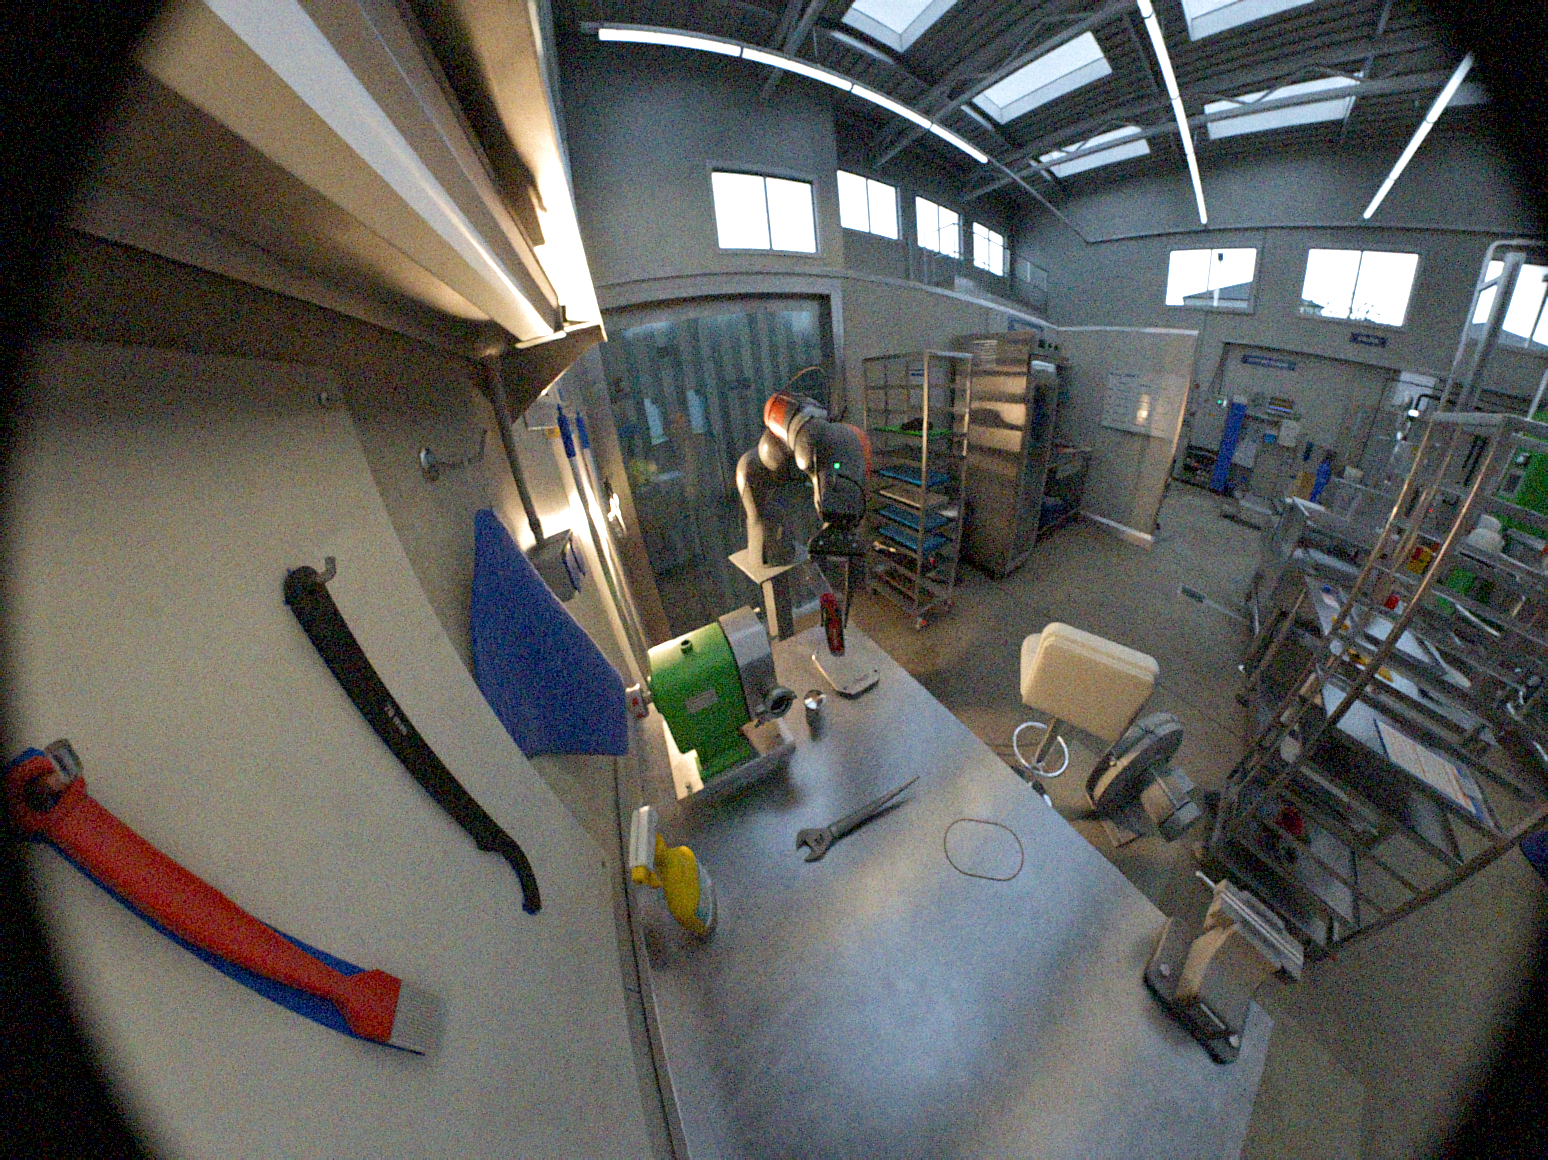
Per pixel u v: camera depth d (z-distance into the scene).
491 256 0.119
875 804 0.576
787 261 4.345
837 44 2.592
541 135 0.107
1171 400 2.325
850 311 2.003
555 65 1.519
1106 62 1.969
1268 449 3.475
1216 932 0.219
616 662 0.937
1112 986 0.272
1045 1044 0.252
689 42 1.649
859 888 0.485
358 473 0.135
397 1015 0.063
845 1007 0.348
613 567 1.376
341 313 0.115
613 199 2.969
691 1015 0.346
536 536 0.495
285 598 0.076
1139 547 3.042
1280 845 0.552
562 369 0.497
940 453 2.206
